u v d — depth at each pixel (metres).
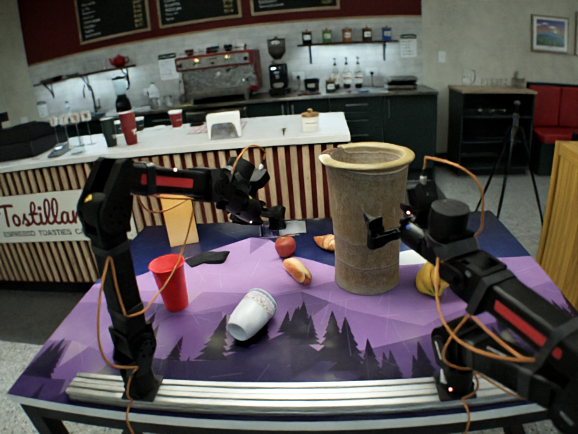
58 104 4.302
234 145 1.929
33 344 1.985
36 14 3.844
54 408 0.746
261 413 0.701
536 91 3.476
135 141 2.128
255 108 3.656
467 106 4.030
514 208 3.146
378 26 3.773
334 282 1.104
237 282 1.143
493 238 1.249
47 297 2.434
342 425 0.686
